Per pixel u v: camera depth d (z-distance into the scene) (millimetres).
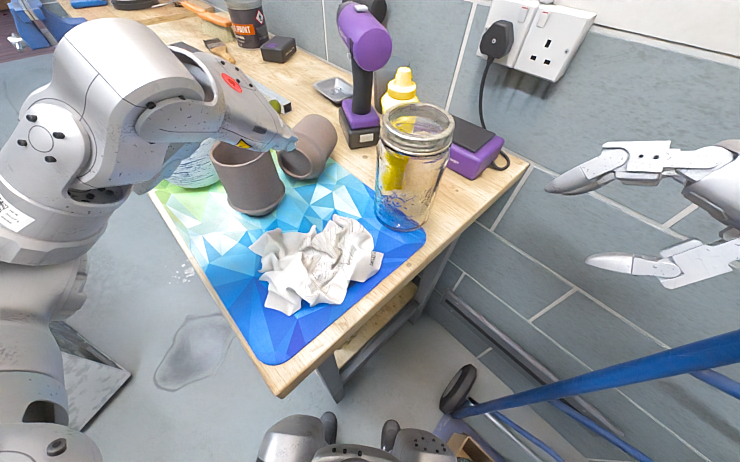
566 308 677
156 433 981
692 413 581
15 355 143
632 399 676
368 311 356
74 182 157
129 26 140
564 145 491
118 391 1060
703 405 555
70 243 184
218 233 423
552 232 598
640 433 715
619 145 206
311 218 446
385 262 396
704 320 476
